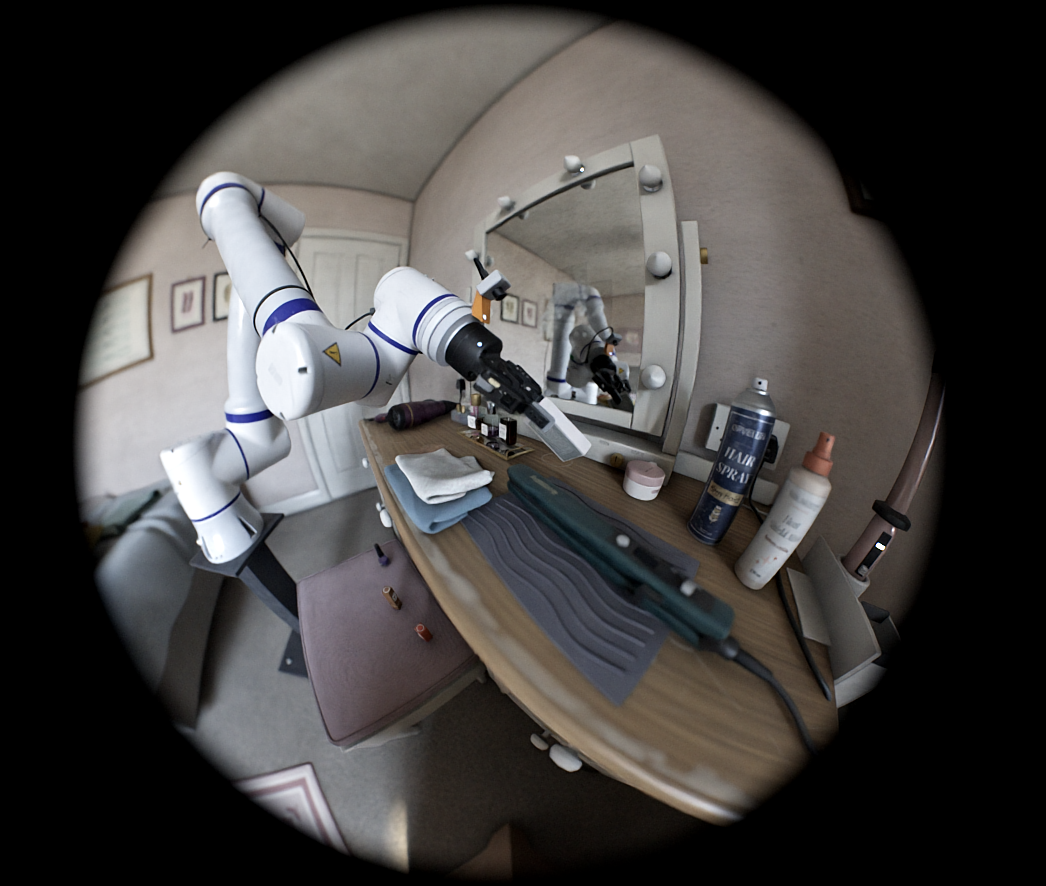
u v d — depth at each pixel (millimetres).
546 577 156
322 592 315
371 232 875
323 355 138
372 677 185
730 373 245
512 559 176
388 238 968
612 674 77
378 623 294
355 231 791
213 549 158
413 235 1034
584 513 184
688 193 154
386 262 1057
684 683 57
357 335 198
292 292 127
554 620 120
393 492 271
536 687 77
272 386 120
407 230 1031
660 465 294
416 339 245
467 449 433
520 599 137
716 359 259
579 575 157
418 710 176
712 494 164
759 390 114
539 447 454
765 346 181
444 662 248
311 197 459
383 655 229
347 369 175
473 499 234
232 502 228
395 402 1500
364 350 202
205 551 144
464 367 248
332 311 954
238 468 254
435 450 423
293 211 158
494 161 404
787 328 139
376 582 385
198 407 434
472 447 445
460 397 855
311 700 210
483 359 244
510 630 115
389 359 260
